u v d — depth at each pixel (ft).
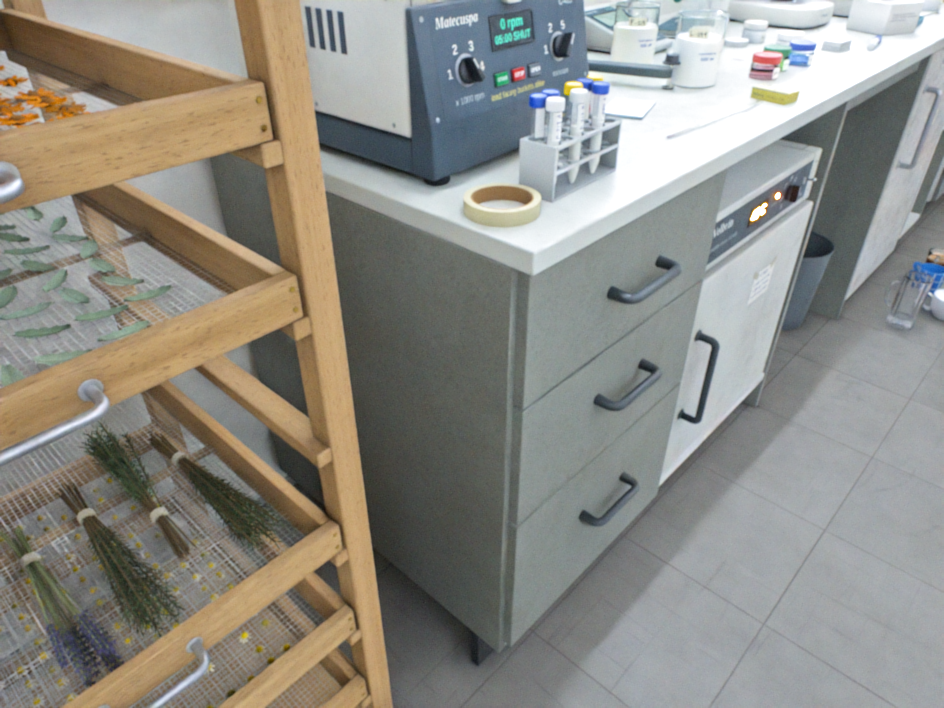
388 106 2.857
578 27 3.295
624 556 4.962
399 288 3.113
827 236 7.296
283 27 1.558
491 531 3.461
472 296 2.778
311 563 2.433
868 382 6.661
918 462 5.746
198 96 1.495
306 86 1.660
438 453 3.498
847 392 6.533
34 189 1.330
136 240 2.367
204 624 2.153
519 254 2.494
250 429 5.041
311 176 1.773
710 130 3.618
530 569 3.688
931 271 8.095
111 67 2.039
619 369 3.515
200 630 2.150
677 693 4.125
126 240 2.367
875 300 7.953
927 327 7.470
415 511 3.959
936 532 5.130
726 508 5.336
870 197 6.849
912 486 5.519
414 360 3.282
